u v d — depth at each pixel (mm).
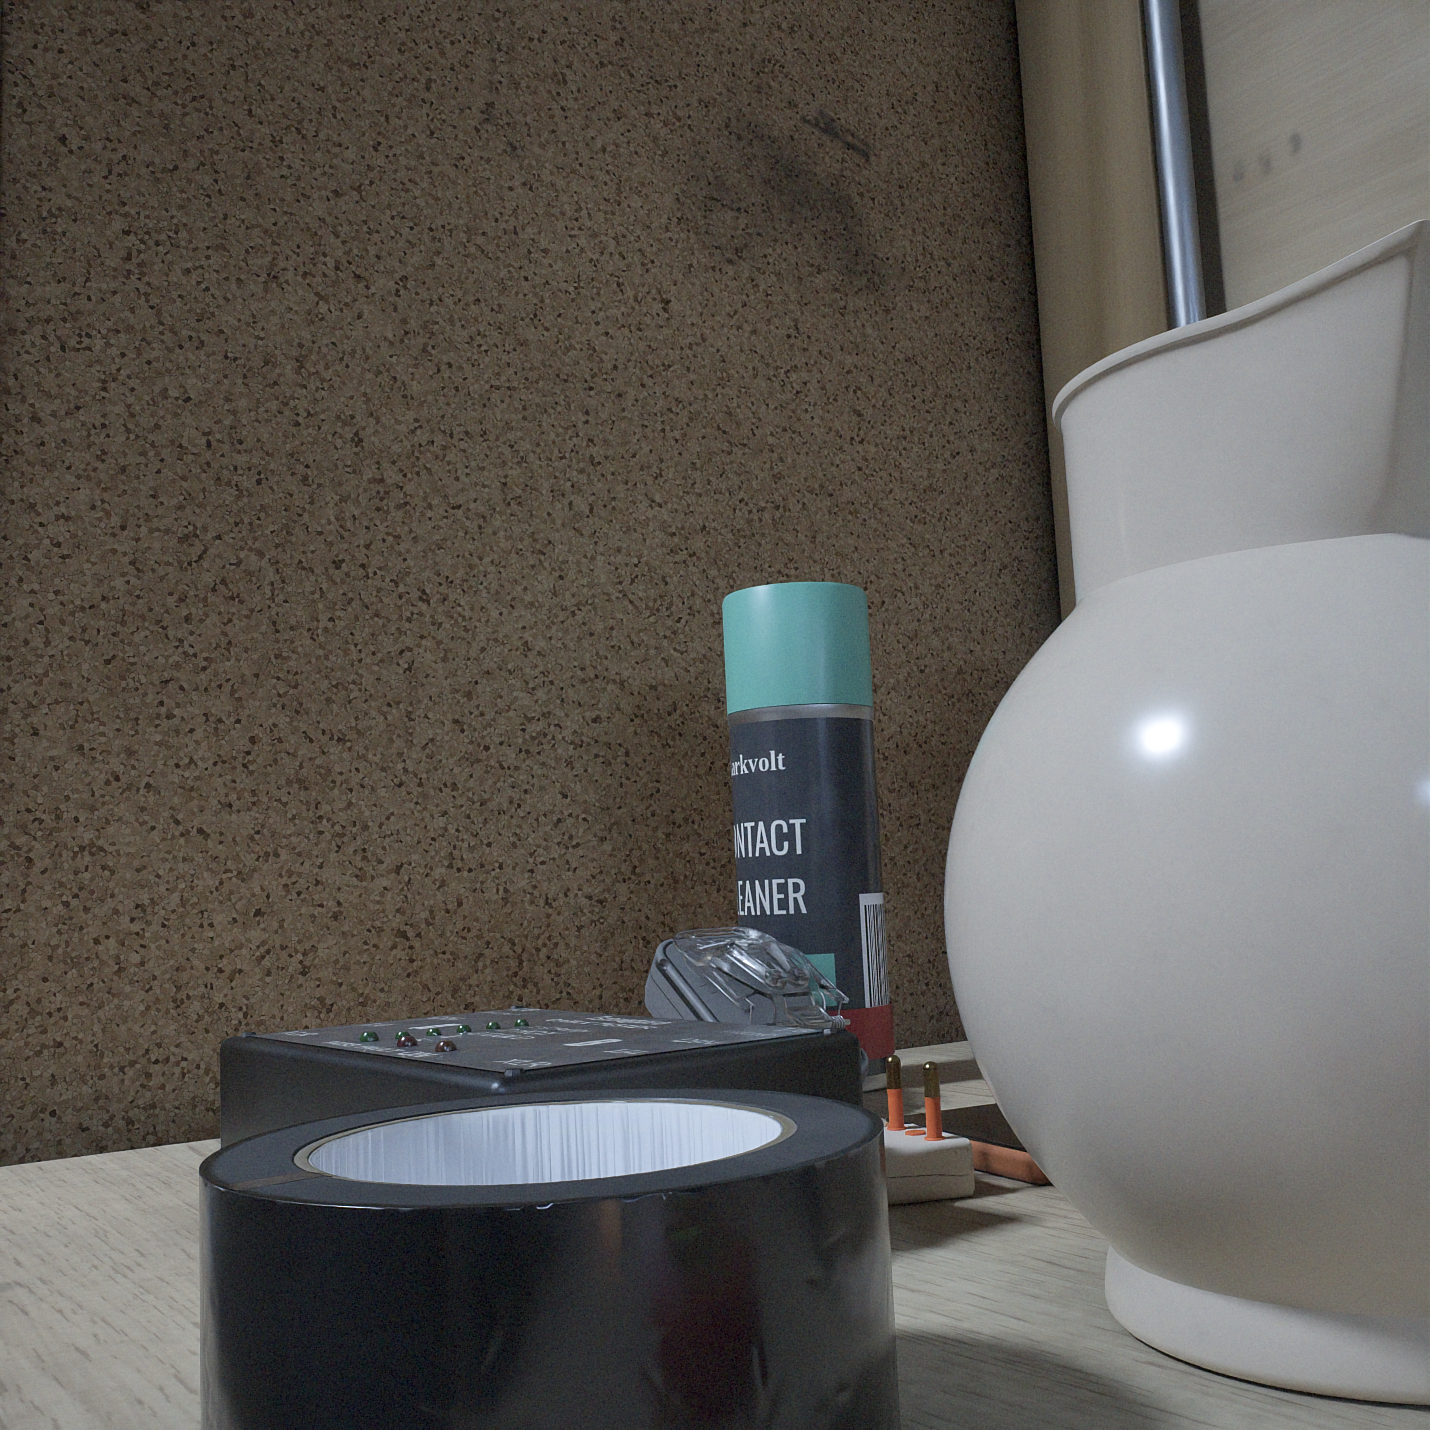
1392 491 228
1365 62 696
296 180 625
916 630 786
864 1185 197
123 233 582
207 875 569
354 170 640
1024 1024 237
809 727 565
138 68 593
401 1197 178
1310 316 230
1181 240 752
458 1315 169
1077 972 225
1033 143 863
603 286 703
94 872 547
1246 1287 227
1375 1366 216
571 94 707
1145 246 792
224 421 595
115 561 565
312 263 624
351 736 608
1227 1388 227
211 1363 190
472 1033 372
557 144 699
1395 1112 200
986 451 831
